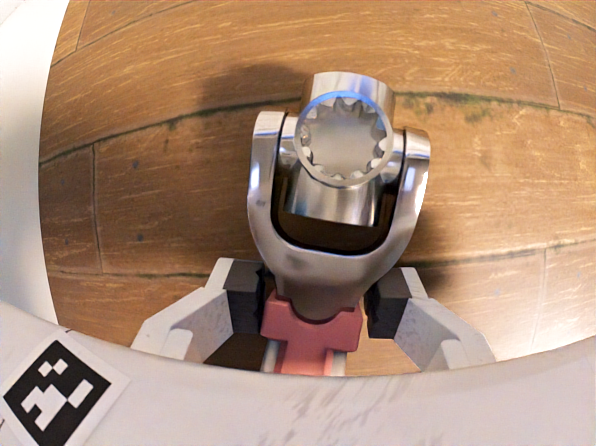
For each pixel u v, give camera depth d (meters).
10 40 0.120
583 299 0.097
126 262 0.116
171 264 0.113
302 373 0.081
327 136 0.069
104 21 0.107
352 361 0.110
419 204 0.074
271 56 0.102
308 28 0.100
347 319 0.079
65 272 0.121
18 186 0.125
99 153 0.113
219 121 0.106
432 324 0.069
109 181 0.113
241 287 0.078
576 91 0.088
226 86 0.105
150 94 0.108
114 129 0.111
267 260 0.083
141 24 0.106
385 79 0.099
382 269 0.080
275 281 0.083
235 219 0.109
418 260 0.104
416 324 0.074
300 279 0.083
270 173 0.076
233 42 0.103
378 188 0.074
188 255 0.112
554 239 0.097
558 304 0.099
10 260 0.132
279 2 0.100
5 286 0.135
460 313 0.104
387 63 0.099
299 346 0.081
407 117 0.100
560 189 0.095
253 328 0.084
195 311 0.067
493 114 0.096
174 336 0.058
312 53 0.101
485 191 0.099
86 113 0.112
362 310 0.108
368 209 0.073
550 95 0.091
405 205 0.074
